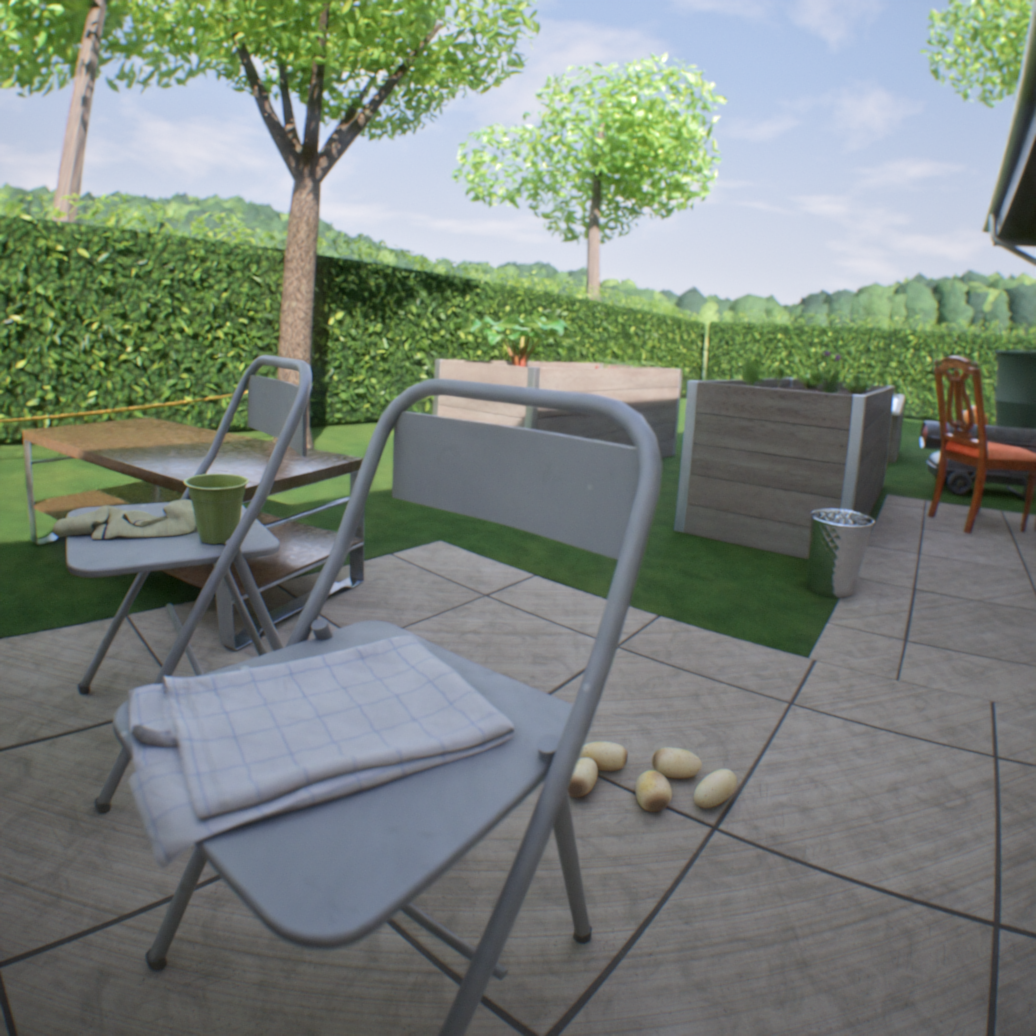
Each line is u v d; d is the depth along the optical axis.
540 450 0.659
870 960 0.518
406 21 3.147
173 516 1.023
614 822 0.869
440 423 0.740
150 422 2.200
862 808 0.837
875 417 2.603
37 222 3.219
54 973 0.420
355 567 1.911
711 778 0.907
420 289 5.933
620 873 0.748
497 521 0.699
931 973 0.470
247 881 0.303
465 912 0.665
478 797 0.423
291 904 0.291
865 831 0.777
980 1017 0.383
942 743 0.988
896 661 1.373
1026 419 4.273
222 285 4.291
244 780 0.396
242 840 0.340
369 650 0.629
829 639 1.544
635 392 4.142
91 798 0.750
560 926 0.644
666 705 1.252
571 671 1.413
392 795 0.417
